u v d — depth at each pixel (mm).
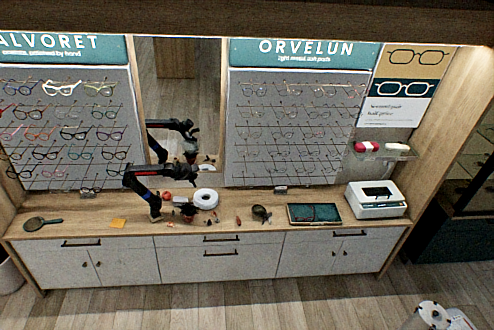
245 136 2002
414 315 1754
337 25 1414
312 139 2066
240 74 1732
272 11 1351
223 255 2163
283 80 1775
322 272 2515
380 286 2607
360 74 1798
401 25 1440
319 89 1836
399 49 1732
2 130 1814
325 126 1922
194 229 2012
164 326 2258
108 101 1761
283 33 1415
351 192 2217
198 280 2421
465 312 2476
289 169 2217
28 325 2206
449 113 1827
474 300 2559
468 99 1694
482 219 2340
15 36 1505
